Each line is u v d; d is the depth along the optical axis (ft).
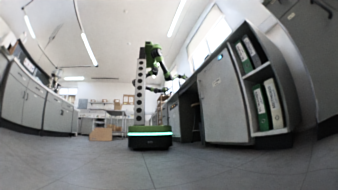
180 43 11.021
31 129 2.964
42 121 3.963
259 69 1.718
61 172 0.856
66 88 16.210
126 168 1.534
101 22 7.359
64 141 4.002
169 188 0.908
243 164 1.236
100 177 1.056
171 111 7.194
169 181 1.080
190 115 6.014
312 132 0.854
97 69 14.507
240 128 2.193
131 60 13.519
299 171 0.323
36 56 7.599
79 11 5.425
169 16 7.715
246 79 2.172
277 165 0.770
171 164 1.785
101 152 2.719
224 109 2.755
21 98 2.097
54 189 0.437
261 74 1.890
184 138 5.574
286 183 0.348
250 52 1.976
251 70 1.991
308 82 1.353
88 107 16.841
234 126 2.377
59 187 0.519
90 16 6.382
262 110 1.797
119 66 14.536
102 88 18.374
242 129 2.134
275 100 1.521
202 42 7.349
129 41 10.288
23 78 2.098
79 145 3.552
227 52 2.570
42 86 3.862
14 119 1.429
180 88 5.742
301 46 0.621
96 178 1.003
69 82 16.773
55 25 5.418
